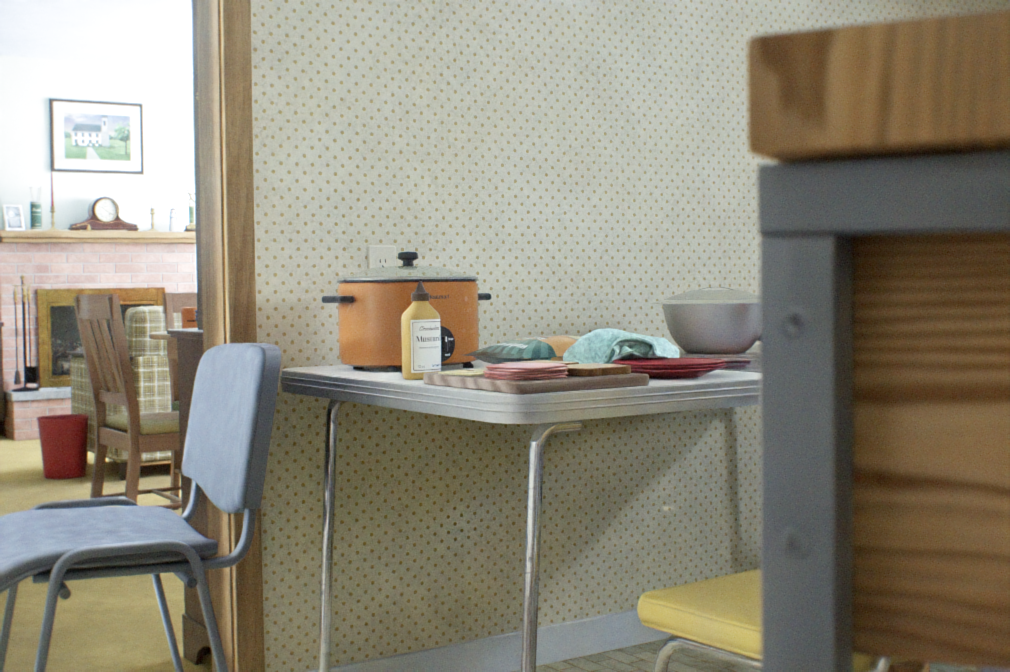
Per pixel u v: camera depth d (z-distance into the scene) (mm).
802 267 374
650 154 3249
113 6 6792
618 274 3202
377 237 2827
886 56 348
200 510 3060
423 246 2892
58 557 2077
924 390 383
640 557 3266
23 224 8102
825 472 374
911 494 386
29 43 7744
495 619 3026
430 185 2897
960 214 352
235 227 2626
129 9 6874
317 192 2744
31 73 8202
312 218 2739
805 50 358
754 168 3450
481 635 3005
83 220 8415
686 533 3349
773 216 377
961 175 351
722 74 3378
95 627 3476
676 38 3287
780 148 364
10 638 3366
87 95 8405
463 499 2968
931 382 381
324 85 2746
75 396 6696
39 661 2038
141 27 7352
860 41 351
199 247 3061
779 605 382
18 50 7959
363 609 2831
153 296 8637
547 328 3086
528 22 3033
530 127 3044
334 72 2758
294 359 2725
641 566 3268
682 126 3305
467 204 2953
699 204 3344
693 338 2942
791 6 3513
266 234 2682
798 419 377
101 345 4445
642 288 3245
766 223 379
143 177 8629
